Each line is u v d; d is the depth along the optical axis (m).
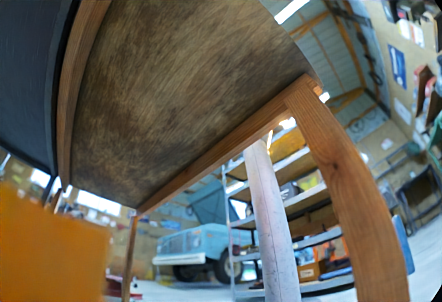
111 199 1.147
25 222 0.070
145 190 1.023
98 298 0.076
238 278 2.661
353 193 0.224
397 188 1.947
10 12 0.182
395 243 0.131
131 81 0.481
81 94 0.488
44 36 0.314
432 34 0.429
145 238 4.804
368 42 1.895
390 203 1.685
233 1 0.324
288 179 1.930
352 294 0.571
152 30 0.370
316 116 0.346
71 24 0.320
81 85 0.462
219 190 4.226
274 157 2.178
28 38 0.292
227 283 2.497
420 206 1.525
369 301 0.114
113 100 0.526
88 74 0.437
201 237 2.729
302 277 1.117
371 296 0.117
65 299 0.060
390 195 1.731
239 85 0.516
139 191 1.034
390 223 0.152
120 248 4.090
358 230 0.191
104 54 0.399
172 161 0.800
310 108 0.367
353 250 0.182
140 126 0.625
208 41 0.407
